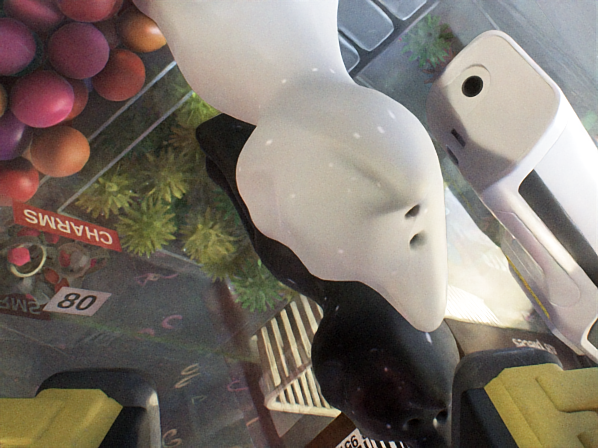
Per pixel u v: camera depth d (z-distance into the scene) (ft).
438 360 0.496
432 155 0.348
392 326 0.520
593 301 0.951
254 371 3.193
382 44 1.333
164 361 6.655
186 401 7.274
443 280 0.385
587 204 0.807
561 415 0.252
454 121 0.753
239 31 0.450
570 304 0.963
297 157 0.353
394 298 0.381
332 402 0.536
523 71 0.716
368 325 0.529
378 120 0.347
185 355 6.746
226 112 0.474
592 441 0.235
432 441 0.535
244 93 0.440
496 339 1.327
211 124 0.710
